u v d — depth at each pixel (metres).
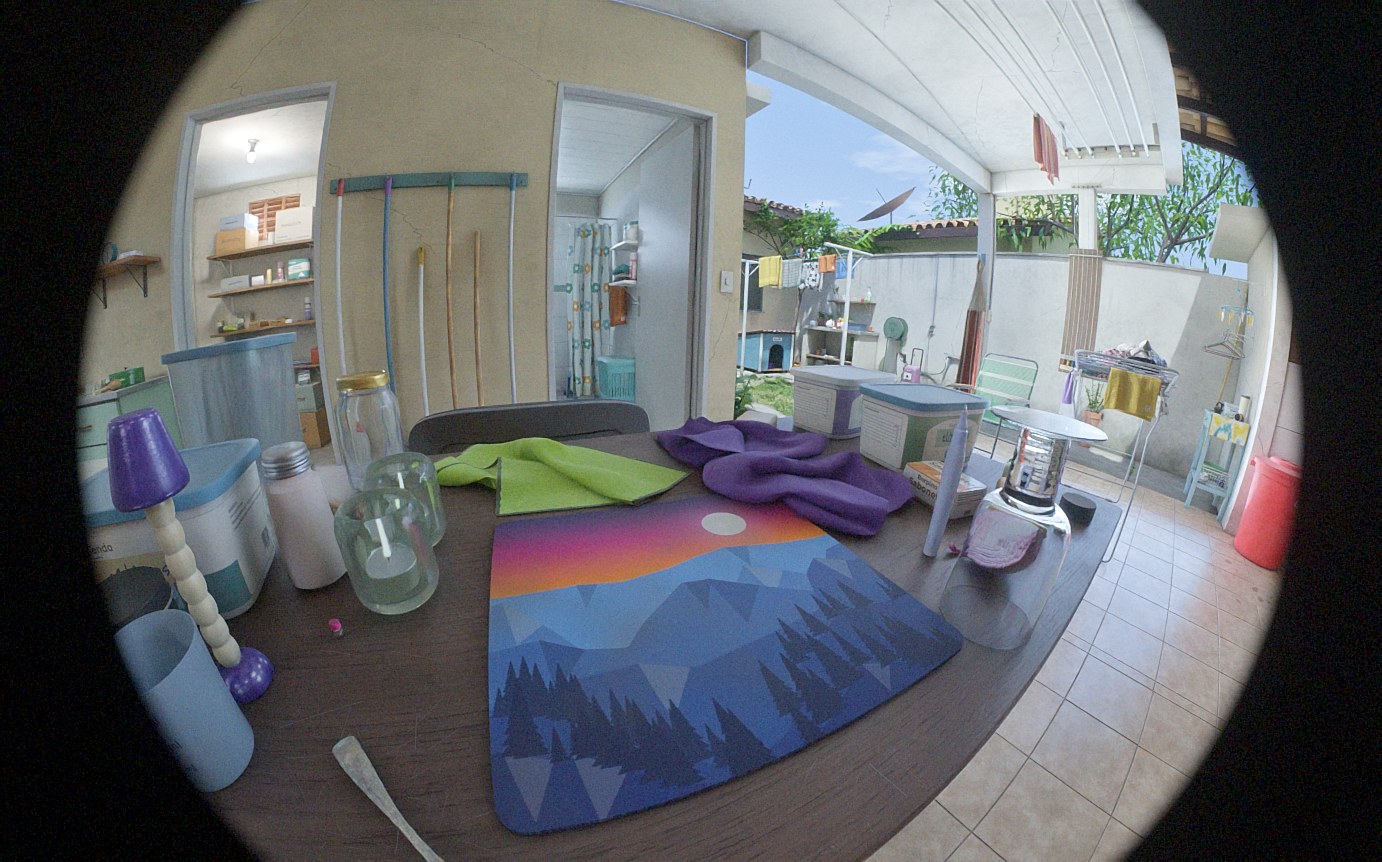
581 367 3.909
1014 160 2.529
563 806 0.119
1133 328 2.671
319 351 1.328
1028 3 0.865
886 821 0.111
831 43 1.683
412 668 0.178
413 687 0.166
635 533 0.345
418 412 1.620
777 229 7.071
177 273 0.860
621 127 2.508
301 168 2.075
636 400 3.100
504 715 0.160
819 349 7.125
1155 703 0.577
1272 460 0.880
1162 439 2.476
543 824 0.109
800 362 7.817
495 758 0.135
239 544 0.174
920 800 0.117
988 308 3.366
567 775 0.134
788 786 0.135
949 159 2.603
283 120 1.350
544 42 1.364
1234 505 1.229
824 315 6.909
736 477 0.410
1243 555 0.994
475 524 0.343
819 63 1.862
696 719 0.170
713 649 0.218
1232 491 1.325
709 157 1.932
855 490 0.396
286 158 1.818
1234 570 0.935
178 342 0.926
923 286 5.147
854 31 1.526
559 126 1.543
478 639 0.211
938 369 5.125
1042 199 4.083
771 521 0.373
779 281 4.487
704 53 1.707
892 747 0.148
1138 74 0.871
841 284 6.590
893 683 0.185
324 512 0.225
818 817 0.119
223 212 1.903
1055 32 0.955
